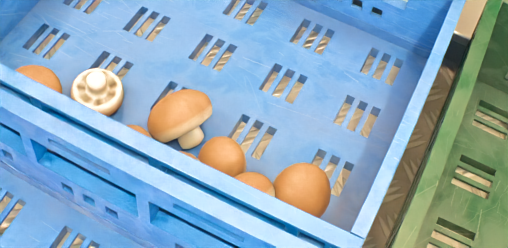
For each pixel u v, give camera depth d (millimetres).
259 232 429
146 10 680
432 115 641
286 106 618
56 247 534
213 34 662
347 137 604
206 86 625
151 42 651
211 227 447
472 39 571
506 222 564
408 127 486
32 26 652
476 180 602
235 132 613
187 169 452
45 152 516
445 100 618
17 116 467
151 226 493
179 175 472
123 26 660
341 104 624
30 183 550
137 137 464
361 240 431
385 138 606
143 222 495
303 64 649
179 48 649
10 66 622
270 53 653
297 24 678
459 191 580
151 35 672
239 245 447
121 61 634
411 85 644
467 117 627
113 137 462
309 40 683
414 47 664
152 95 614
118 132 465
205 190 467
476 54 534
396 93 637
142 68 631
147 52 643
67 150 471
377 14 673
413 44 661
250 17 696
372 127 612
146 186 448
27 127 473
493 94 647
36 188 550
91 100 578
